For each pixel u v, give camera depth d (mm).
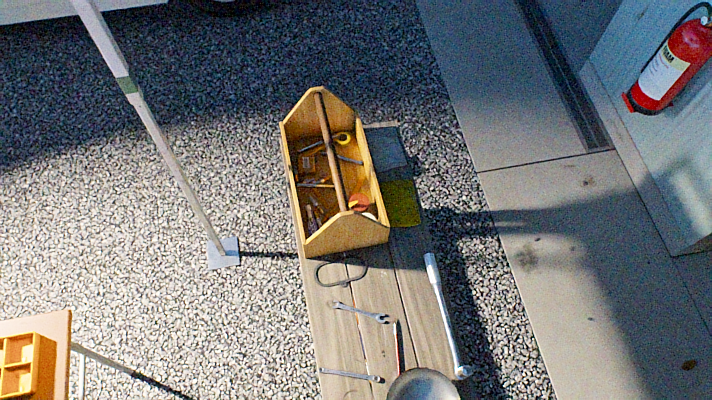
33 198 2337
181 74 2668
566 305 2112
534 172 2397
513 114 2546
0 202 2332
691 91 1958
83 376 1574
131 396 1958
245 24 2822
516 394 1963
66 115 2550
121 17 2851
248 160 2429
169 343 2046
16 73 2665
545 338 2052
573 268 2185
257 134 2492
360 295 1496
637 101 2006
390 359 1415
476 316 2099
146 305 2117
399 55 2722
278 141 2482
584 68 2595
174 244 2234
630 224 2277
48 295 2137
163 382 1982
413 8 2876
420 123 2530
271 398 1956
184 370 1997
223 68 2682
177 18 2848
